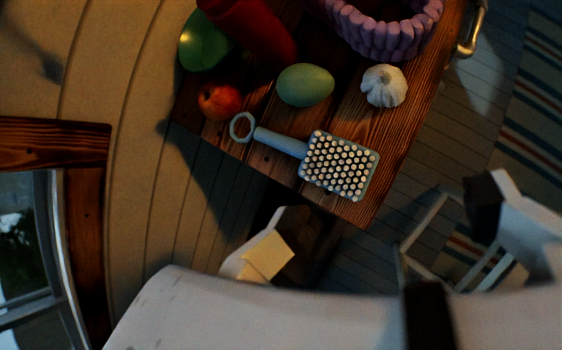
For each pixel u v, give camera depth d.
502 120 0.763
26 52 0.128
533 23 0.605
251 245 0.085
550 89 0.628
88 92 0.236
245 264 0.076
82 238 0.299
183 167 0.518
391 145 0.262
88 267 0.326
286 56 0.261
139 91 0.319
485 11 0.248
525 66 0.671
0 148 0.132
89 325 0.352
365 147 0.262
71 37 0.173
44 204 0.267
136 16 0.240
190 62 0.328
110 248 0.389
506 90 0.736
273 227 0.090
